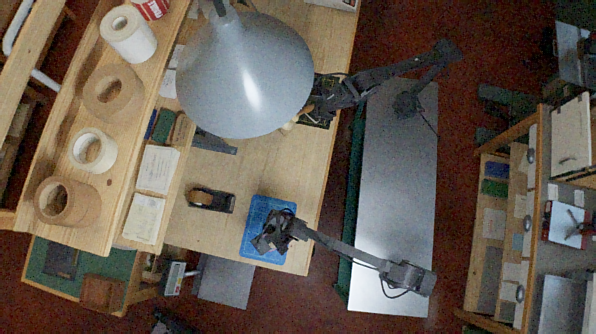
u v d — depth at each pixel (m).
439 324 2.250
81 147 0.775
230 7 0.570
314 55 1.736
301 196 1.569
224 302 2.238
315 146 1.623
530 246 1.582
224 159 1.616
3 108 0.620
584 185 1.529
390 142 1.673
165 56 0.853
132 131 0.806
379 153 1.661
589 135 1.330
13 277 2.359
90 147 0.799
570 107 1.484
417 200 1.605
